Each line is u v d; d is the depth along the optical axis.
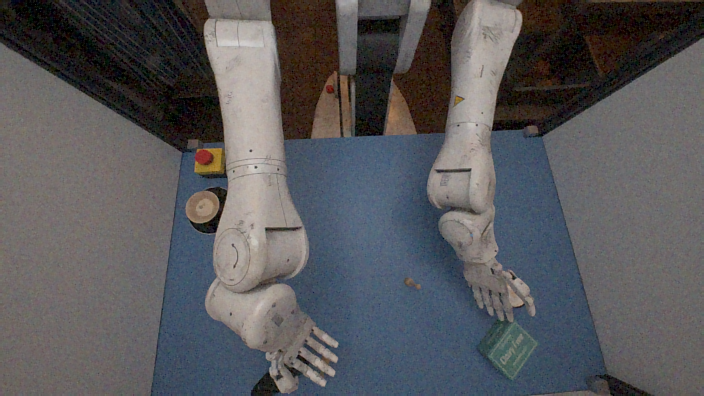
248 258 0.259
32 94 0.367
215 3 0.331
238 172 0.300
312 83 1.617
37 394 0.354
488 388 0.573
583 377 0.584
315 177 0.693
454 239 0.444
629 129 0.516
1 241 0.326
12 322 0.332
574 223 0.654
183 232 0.643
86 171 0.438
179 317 0.592
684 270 0.442
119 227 0.496
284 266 0.303
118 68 0.967
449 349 0.591
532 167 0.721
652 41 0.765
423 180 0.700
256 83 0.321
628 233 0.528
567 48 1.346
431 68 1.675
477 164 0.386
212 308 0.299
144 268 0.551
